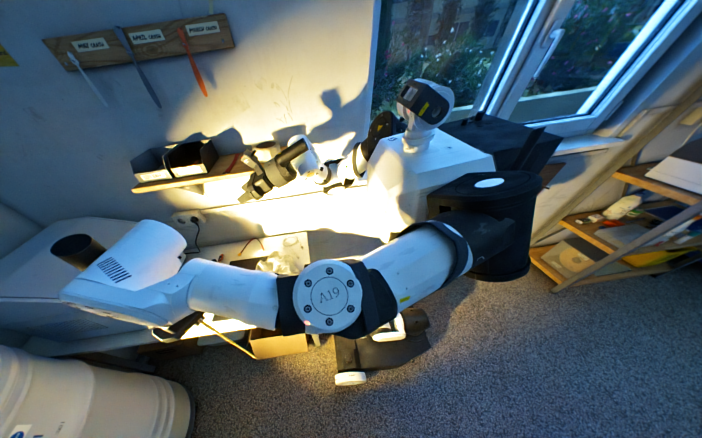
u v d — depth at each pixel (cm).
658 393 105.1
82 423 62.2
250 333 131.2
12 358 55.8
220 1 53.8
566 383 111.9
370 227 128.1
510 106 87.6
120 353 126.8
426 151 38.3
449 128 43.0
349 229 127.2
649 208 136.4
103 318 72.5
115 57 58.0
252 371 133.0
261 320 21.2
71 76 61.0
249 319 21.3
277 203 105.5
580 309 139.3
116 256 21.2
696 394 103.3
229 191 96.8
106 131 72.6
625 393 106.4
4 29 53.0
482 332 135.3
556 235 161.9
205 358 142.3
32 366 58.3
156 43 56.9
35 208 91.4
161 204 97.7
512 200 21.8
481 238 22.6
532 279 159.5
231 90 68.1
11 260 69.1
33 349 83.6
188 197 96.6
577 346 123.9
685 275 148.7
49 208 92.2
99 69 60.6
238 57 62.3
